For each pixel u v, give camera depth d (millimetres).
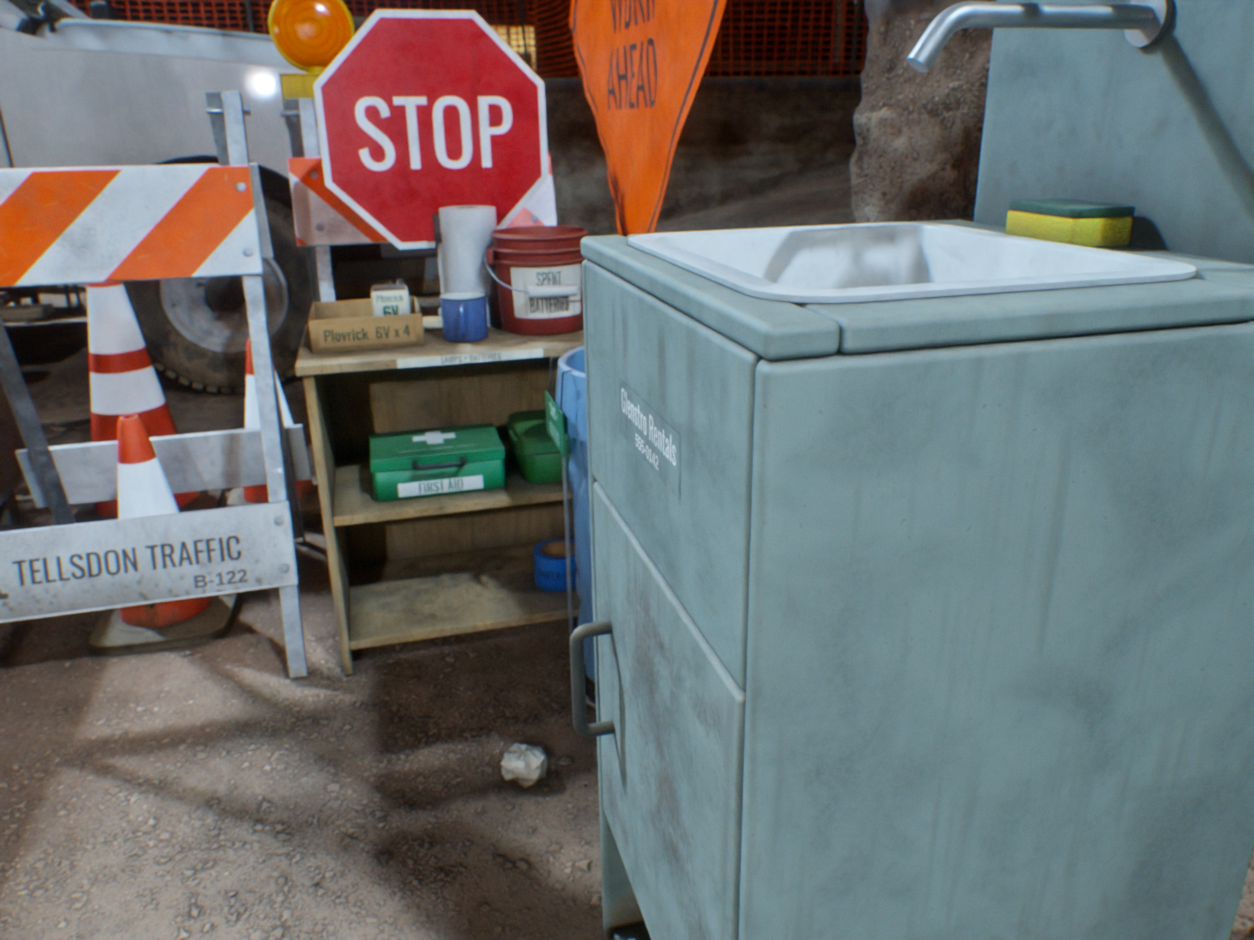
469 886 1325
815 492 538
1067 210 767
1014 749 647
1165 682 666
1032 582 603
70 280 1686
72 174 1681
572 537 2265
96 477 2190
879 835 639
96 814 1475
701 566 648
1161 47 743
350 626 1877
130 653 1929
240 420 3470
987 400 549
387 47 1858
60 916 1284
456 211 1827
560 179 7254
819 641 573
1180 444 599
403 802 1491
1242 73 678
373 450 1819
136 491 1916
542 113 1974
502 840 1409
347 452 2059
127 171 1703
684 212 7488
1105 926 738
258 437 2240
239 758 1602
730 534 585
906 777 629
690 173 7565
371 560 2153
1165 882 740
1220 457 612
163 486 1954
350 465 2000
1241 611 664
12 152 3339
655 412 717
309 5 2202
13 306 3501
